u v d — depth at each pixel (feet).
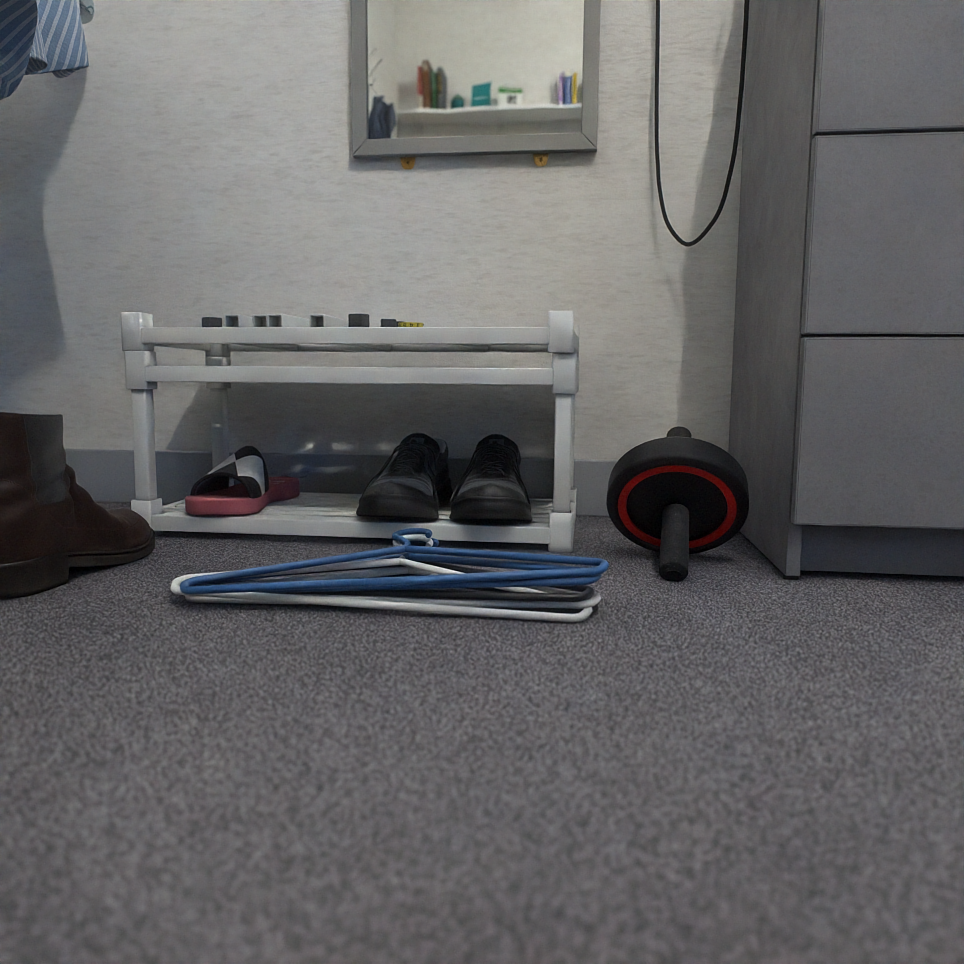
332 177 4.451
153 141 4.556
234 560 3.267
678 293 4.289
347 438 4.616
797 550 2.988
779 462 3.140
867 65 2.715
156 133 4.549
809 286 2.821
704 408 4.342
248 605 2.612
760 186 3.624
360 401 4.581
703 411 4.345
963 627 2.442
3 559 2.640
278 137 4.463
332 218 4.478
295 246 4.523
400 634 2.325
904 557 3.037
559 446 3.451
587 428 4.435
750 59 3.932
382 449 4.598
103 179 4.620
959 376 2.794
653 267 4.290
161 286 4.651
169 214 4.595
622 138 4.233
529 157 4.305
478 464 3.833
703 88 4.154
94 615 2.485
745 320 3.897
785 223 3.138
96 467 4.784
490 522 3.641
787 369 3.049
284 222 4.515
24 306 4.774
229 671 2.015
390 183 4.415
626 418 4.402
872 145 2.742
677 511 3.142
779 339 3.190
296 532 3.632
